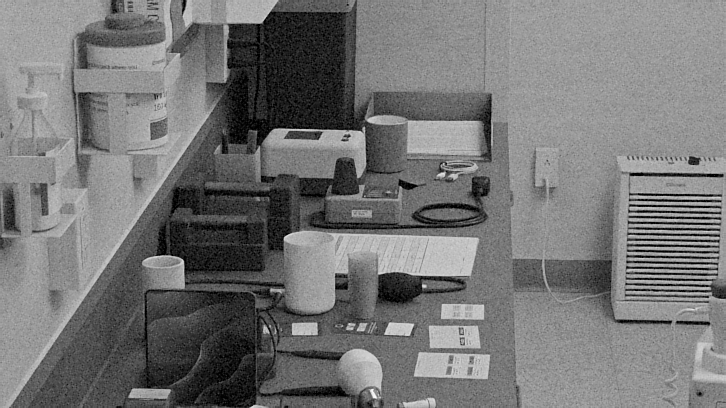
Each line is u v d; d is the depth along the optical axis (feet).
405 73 12.686
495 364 8.095
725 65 17.791
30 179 6.518
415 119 12.723
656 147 18.056
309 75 11.651
